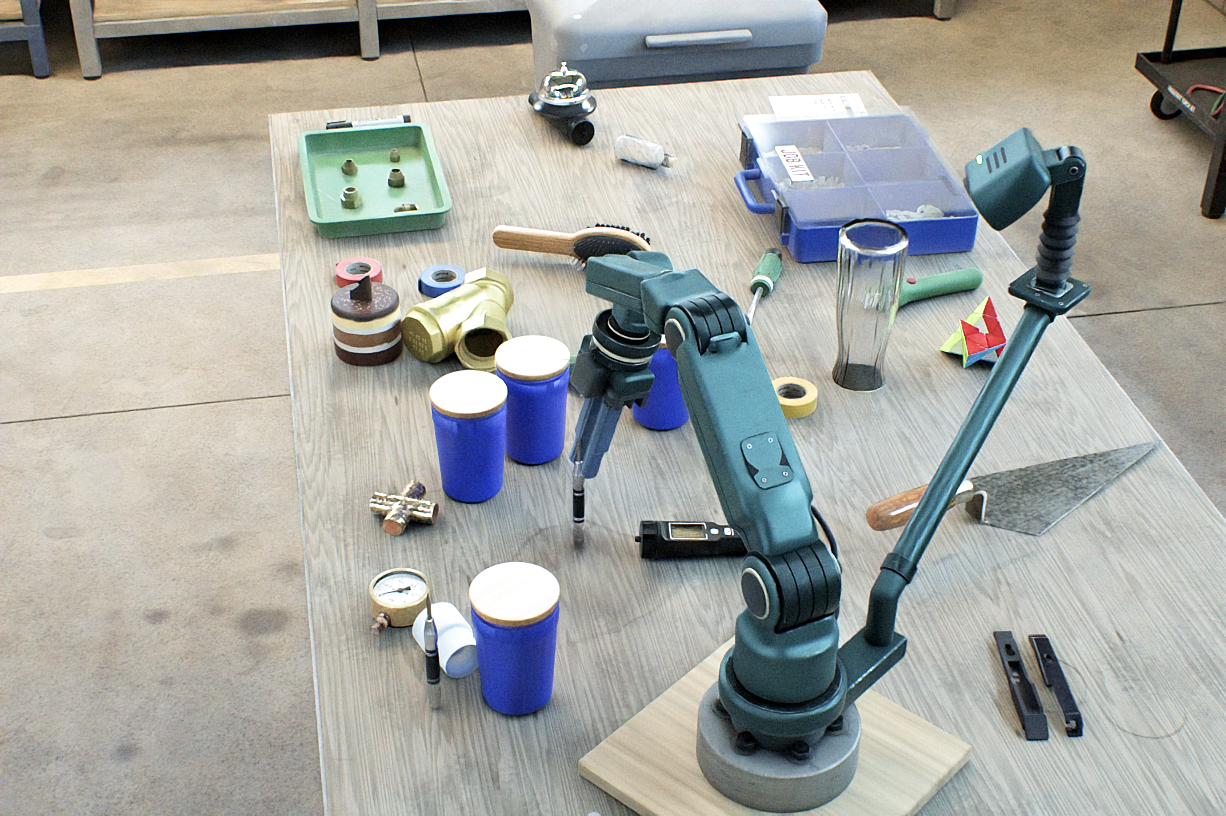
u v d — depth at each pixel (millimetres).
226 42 5080
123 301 3865
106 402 3536
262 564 3113
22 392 3565
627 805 1572
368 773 1608
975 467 2006
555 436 1989
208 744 2747
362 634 1766
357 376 2158
